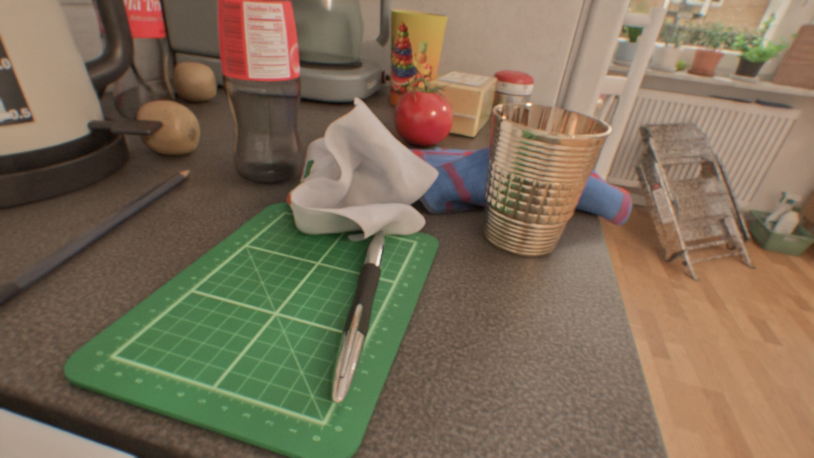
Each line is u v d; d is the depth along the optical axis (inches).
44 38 11.49
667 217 81.38
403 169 11.55
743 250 85.89
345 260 10.58
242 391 7.01
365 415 6.85
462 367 8.10
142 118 14.47
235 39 11.89
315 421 6.67
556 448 6.83
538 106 12.20
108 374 7.05
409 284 9.98
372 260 9.84
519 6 26.04
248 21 11.66
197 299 8.82
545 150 9.97
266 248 10.69
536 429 7.09
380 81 27.21
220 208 12.48
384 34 25.57
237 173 14.73
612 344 9.08
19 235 10.36
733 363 60.69
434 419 7.06
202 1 22.25
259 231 11.35
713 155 89.55
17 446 5.34
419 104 17.72
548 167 10.19
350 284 9.76
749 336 66.31
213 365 7.41
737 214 87.93
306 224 10.15
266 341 8.01
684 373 58.00
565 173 10.29
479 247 12.02
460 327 9.06
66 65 12.21
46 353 7.45
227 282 9.39
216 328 8.17
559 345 8.89
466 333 8.92
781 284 80.76
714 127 92.24
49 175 11.71
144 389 6.87
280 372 7.42
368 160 11.35
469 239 12.36
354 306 8.45
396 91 24.75
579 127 11.85
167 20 23.18
